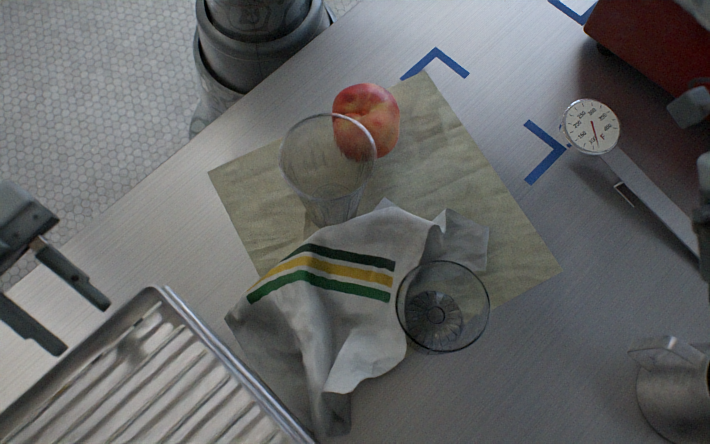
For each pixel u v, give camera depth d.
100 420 0.561
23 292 0.715
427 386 0.676
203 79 1.254
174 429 0.540
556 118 0.792
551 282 0.716
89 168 1.760
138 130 1.802
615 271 0.721
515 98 0.802
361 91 0.715
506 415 0.665
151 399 0.549
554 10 0.850
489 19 0.846
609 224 0.741
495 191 0.756
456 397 0.672
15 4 1.962
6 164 1.766
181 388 0.570
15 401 0.550
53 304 0.710
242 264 0.726
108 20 1.938
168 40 1.911
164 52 1.896
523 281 0.716
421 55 0.826
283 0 1.065
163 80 1.861
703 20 0.436
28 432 0.557
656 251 0.729
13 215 0.498
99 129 1.804
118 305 0.710
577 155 0.773
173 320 0.592
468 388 0.675
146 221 0.745
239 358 0.658
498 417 0.665
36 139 1.793
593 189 0.757
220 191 0.758
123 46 1.904
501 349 0.690
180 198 0.756
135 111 1.824
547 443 0.655
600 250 0.730
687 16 0.683
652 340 0.601
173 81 1.859
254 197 0.755
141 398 0.567
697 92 0.492
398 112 0.732
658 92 0.804
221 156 0.775
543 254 0.727
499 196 0.753
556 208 0.748
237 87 1.221
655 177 0.762
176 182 0.763
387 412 0.667
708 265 0.468
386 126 0.706
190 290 0.715
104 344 0.585
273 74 0.817
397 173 0.764
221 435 0.538
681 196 0.753
